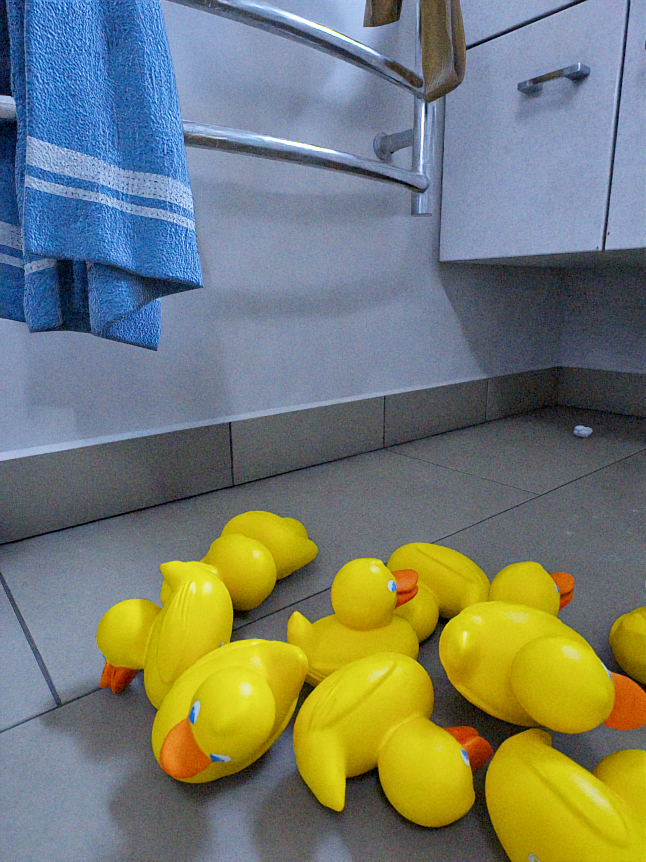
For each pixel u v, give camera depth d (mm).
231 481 761
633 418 1162
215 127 528
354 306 860
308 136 751
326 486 765
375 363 912
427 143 762
